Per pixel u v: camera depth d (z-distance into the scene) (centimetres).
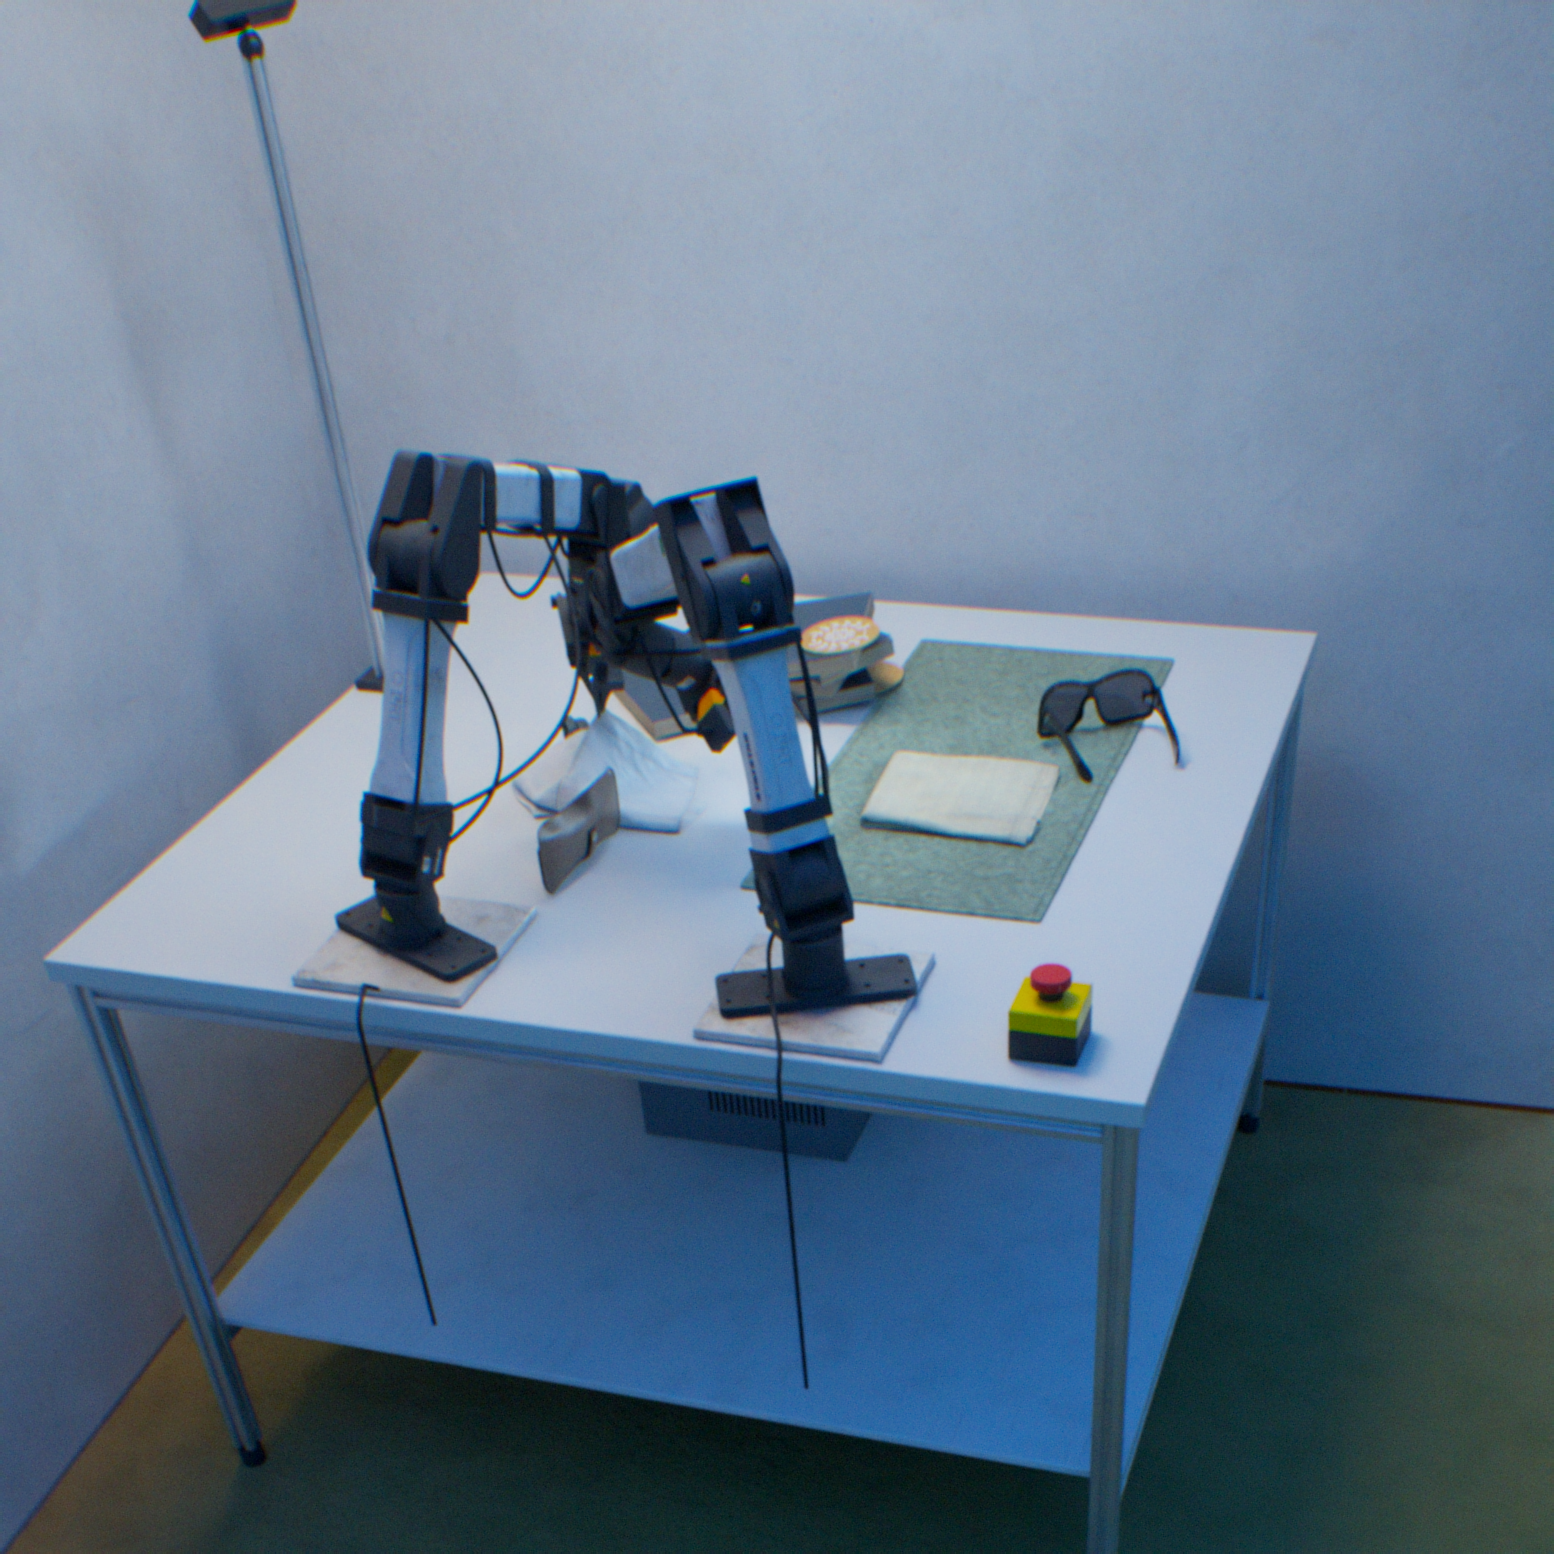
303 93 262.9
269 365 282.9
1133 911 216.6
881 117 248.3
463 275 273.2
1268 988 299.3
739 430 277.8
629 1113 286.8
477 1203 273.0
